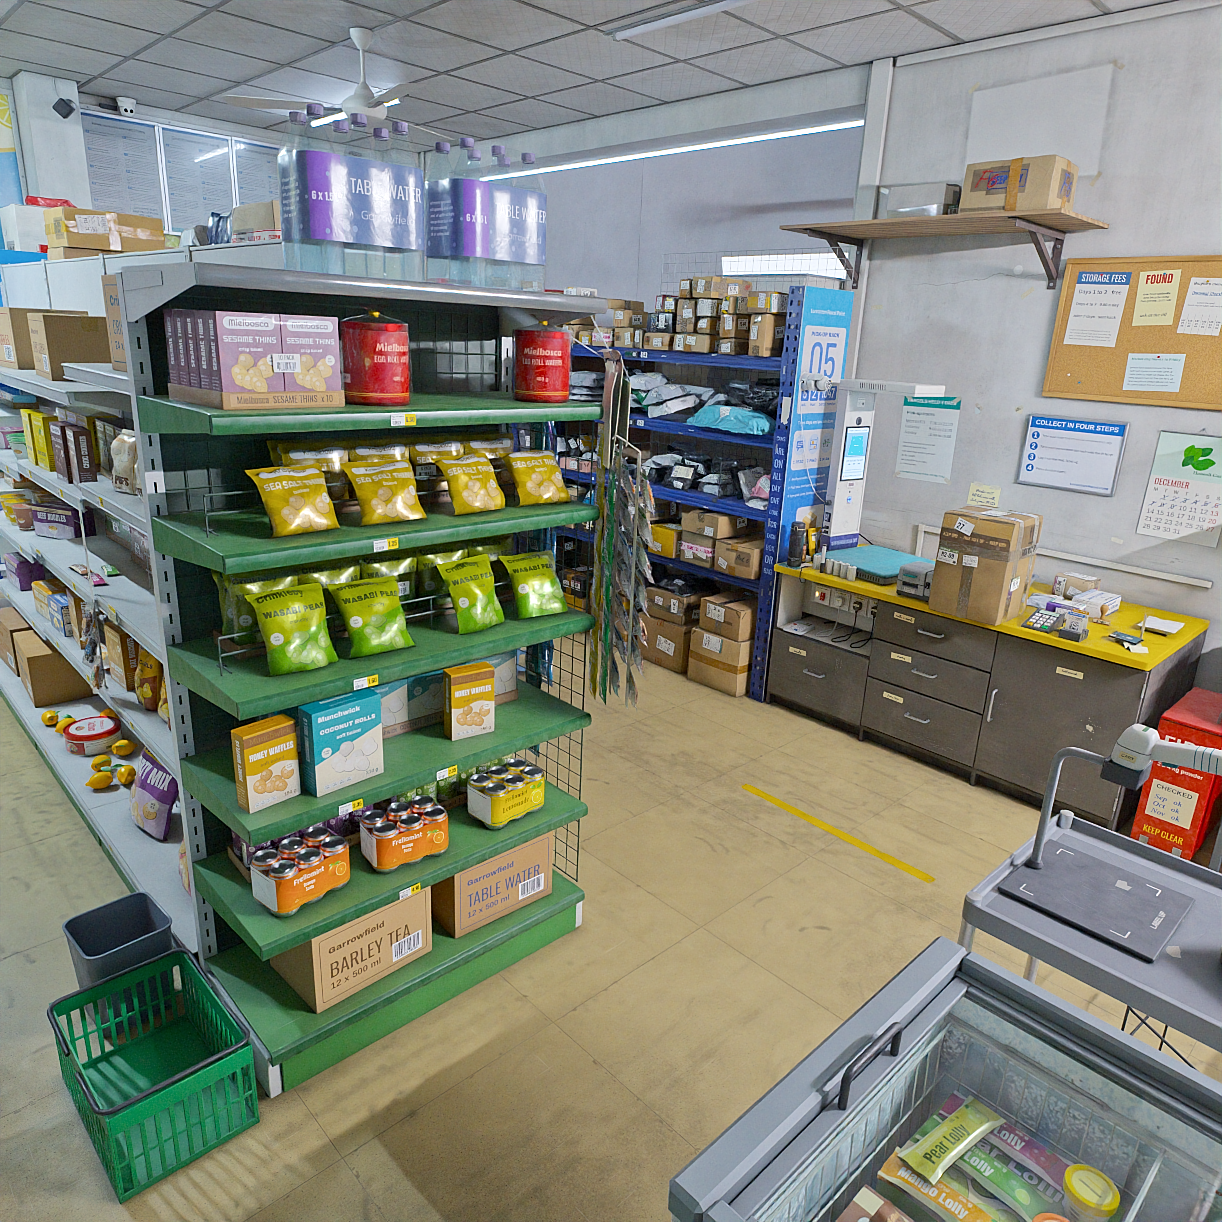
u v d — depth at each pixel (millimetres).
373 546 1810
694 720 4182
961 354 4164
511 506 2182
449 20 3936
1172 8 3325
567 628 2262
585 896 2835
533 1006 2363
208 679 1802
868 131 4267
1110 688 3198
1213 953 1396
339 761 1945
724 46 4100
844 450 4113
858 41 3946
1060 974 2585
